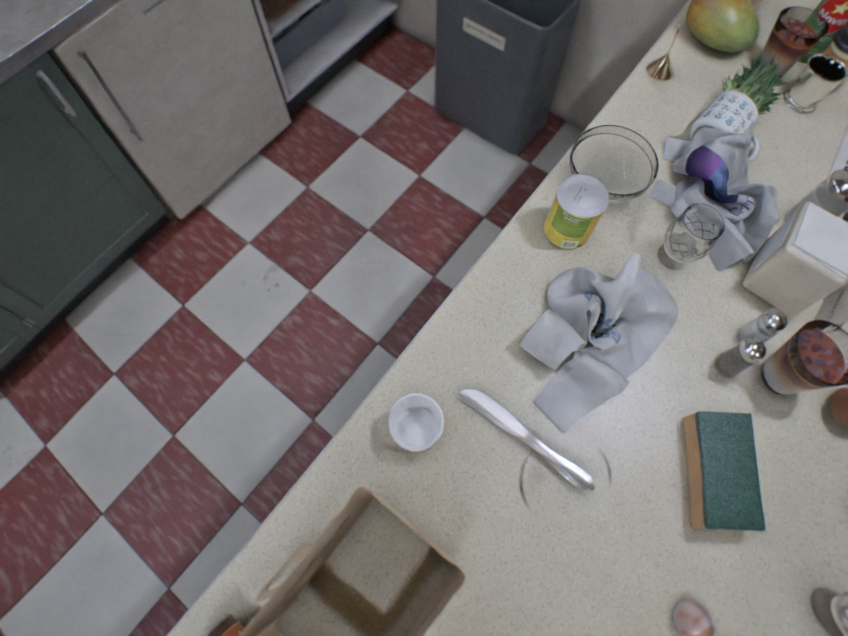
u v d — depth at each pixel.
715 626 0.626
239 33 1.658
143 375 1.716
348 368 1.716
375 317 1.793
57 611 1.416
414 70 2.298
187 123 1.695
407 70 2.299
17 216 1.373
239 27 1.645
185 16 1.464
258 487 1.561
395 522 0.691
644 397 0.757
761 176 0.925
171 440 1.623
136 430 1.636
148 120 1.565
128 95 1.460
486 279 0.844
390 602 0.648
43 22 1.162
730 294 0.826
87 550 1.478
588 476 0.694
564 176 0.930
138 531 1.502
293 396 1.679
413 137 2.136
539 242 0.872
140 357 1.743
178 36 1.484
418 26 2.322
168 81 1.545
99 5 1.216
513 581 0.657
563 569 0.661
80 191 1.506
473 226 1.946
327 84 2.270
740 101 0.896
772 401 0.748
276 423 1.643
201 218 1.979
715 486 0.657
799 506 0.684
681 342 0.793
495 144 2.098
